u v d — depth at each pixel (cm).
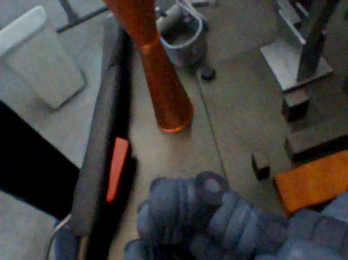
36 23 160.3
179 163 21.2
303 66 21.1
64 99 174.1
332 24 23.1
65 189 77.8
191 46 25.6
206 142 21.5
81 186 19.3
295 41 18.8
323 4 14.9
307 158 17.2
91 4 228.5
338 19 23.2
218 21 30.2
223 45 27.6
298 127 18.7
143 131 24.4
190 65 27.5
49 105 172.0
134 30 15.9
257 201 16.7
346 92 18.7
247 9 29.7
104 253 19.0
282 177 15.8
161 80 19.4
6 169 59.4
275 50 23.1
